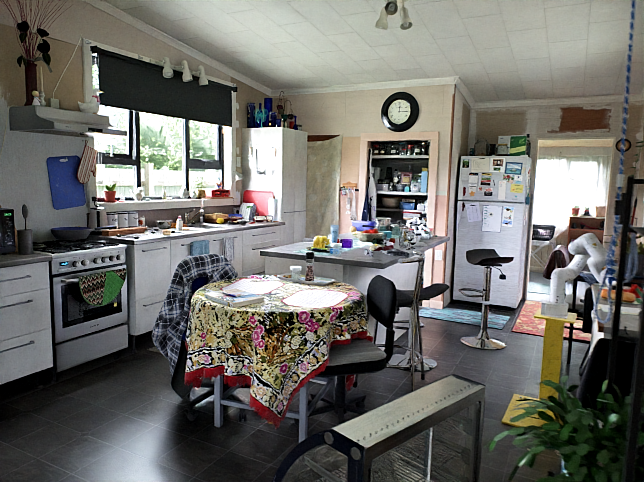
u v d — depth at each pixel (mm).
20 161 3553
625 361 1711
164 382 3403
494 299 5585
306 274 3212
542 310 2928
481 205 5552
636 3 3387
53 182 3776
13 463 2414
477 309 5574
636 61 4407
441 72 5093
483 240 5579
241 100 5801
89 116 3676
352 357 2610
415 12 3778
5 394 3162
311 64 5154
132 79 4345
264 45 4713
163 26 4436
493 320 5117
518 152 5450
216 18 4173
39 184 3692
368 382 3484
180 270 3041
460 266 5728
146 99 4497
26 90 3552
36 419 2850
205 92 5200
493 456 2576
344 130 5892
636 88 5125
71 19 3819
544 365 2953
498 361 3957
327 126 5991
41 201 3716
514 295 5480
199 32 4513
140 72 4420
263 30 4353
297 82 5830
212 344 2512
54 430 2733
